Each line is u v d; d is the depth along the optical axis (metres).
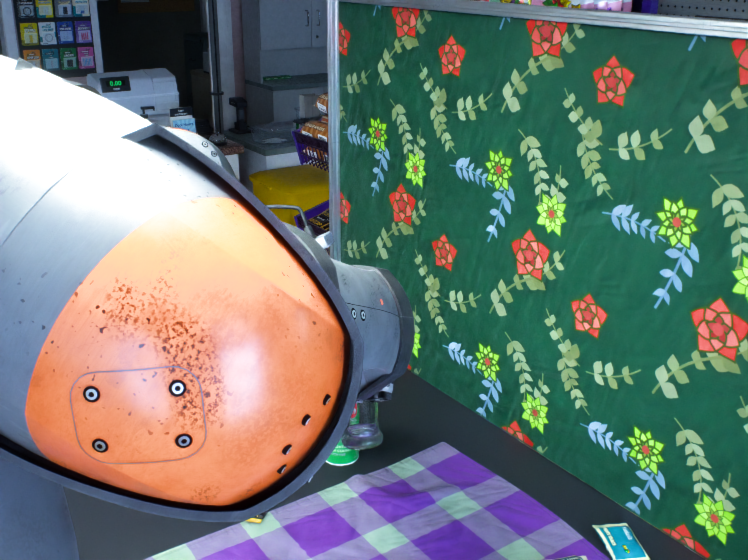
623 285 1.349
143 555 1.320
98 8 8.605
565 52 1.354
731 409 1.229
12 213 0.290
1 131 0.304
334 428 0.349
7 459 0.318
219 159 1.032
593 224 1.376
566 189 1.409
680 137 1.210
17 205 0.291
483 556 1.321
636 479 1.407
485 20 1.489
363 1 1.743
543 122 1.423
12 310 0.286
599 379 1.432
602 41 1.290
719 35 1.109
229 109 6.132
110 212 0.293
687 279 1.247
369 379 0.711
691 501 1.321
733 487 1.252
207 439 0.296
